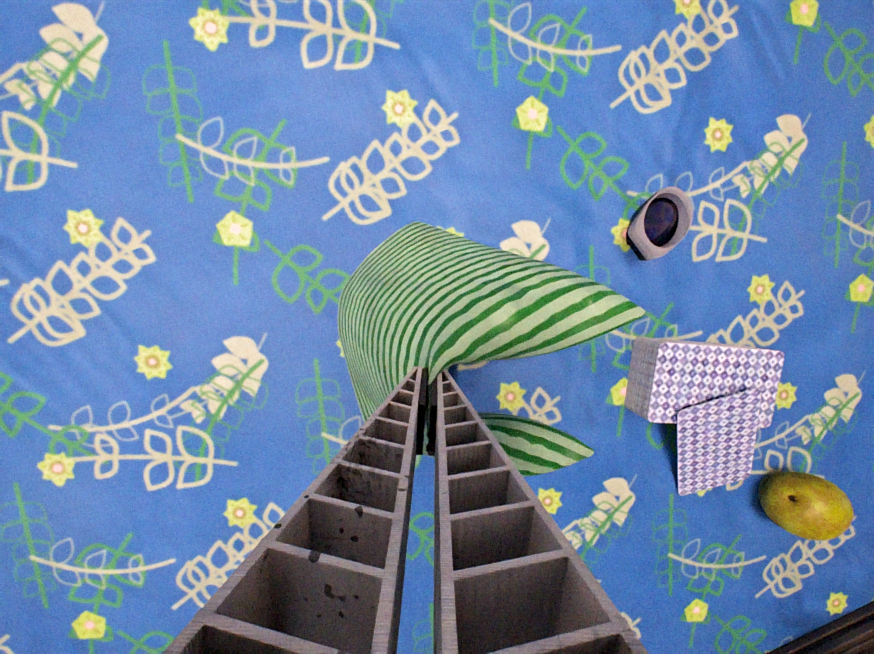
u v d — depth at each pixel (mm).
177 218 267
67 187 257
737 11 291
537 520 54
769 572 365
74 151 254
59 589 291
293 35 260
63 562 289
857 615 378
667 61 290
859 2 301
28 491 279
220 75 258
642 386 301
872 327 342
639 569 348
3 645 292
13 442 274
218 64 257
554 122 287
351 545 54
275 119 265
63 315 267
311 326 287
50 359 269
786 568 367
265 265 277
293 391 292
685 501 344
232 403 288
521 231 295
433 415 96
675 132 298
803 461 353
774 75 301
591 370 317
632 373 315
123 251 266
